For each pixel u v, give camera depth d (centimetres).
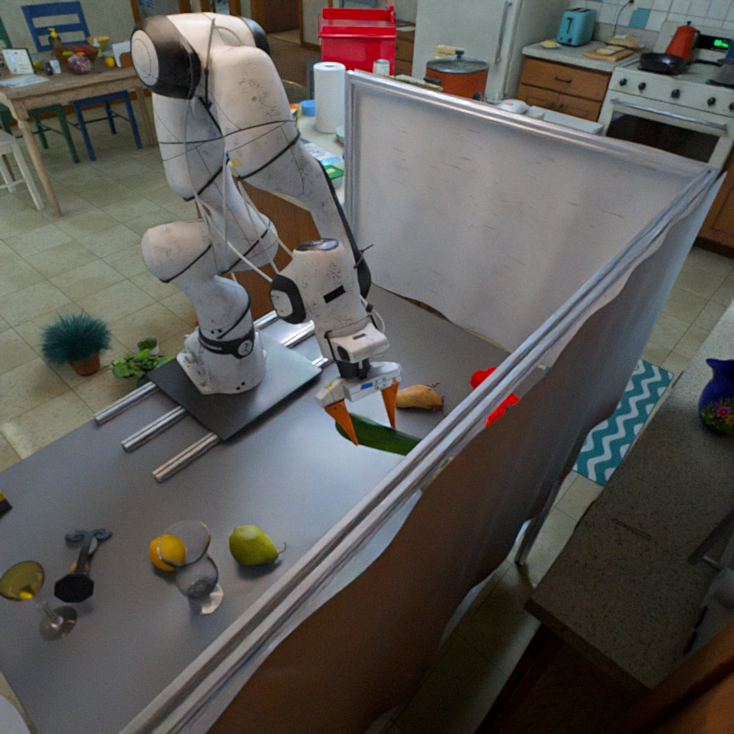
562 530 186.8
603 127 325.4
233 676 31.1
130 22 493.7
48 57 348.9
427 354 136.5
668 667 69.6
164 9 652.0
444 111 117.7
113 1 475.6
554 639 77.0
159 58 73.8
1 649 81.8
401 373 130.9
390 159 133.5
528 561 177.8
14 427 213.5
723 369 97.9
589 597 76.2
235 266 101.9
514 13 324.6
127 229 335.0
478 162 118.9
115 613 86.3
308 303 81.0
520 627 161.8
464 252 133.2
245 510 101.2
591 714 80.1
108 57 333.6
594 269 113.2
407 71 431.7
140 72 76.8
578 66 329.8
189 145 88.9
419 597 55.3
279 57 671.2
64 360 220.5
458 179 124.9
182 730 29.0
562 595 76.2
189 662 81.3
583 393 78.5
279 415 119.4
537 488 80.9
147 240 96.3
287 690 36.9
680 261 95.0
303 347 137.0
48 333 221.5
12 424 214.6
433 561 52.4
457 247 134.8
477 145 117.2
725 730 38.4
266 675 31.9
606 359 76.8
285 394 120.6
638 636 72.4
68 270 298.6
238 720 31.2
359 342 78.2
